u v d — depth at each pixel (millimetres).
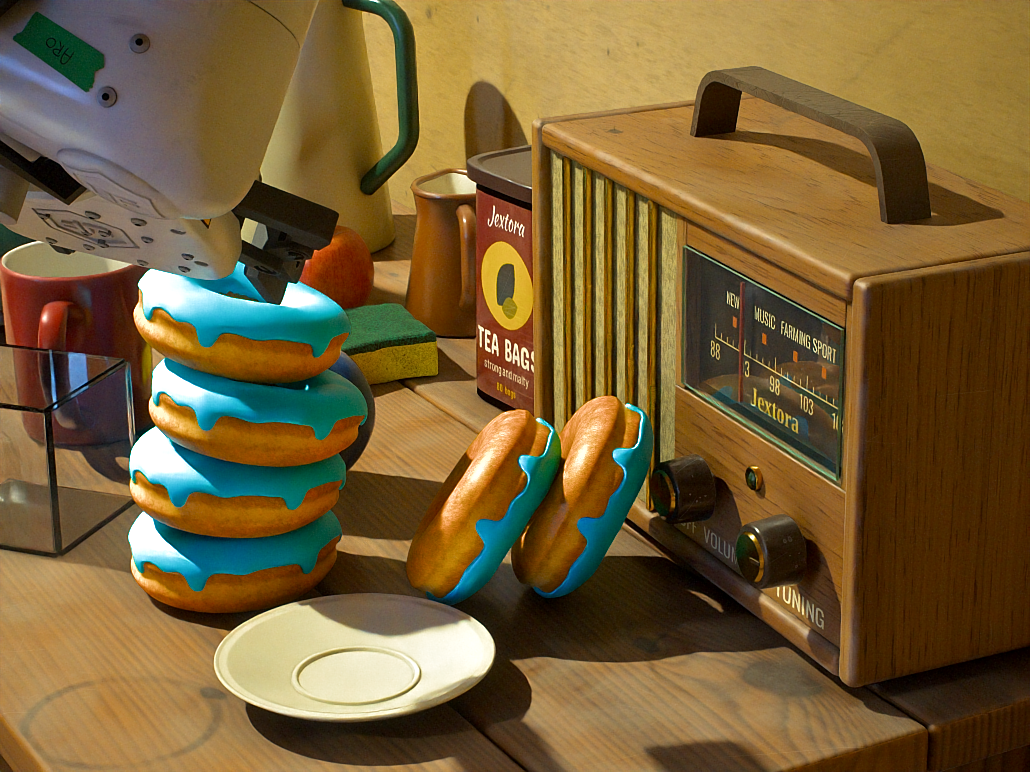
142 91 709
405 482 1270
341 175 1624
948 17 1231
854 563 1006
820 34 1329
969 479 1016
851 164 1136
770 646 1084
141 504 1112
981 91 1218
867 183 1104
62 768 987
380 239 1656
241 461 1090
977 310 991
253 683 1027
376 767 985
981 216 1052
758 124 1210
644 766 983
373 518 1225
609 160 1155
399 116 1599
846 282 978
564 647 1086
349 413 1106
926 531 1015
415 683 1038
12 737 1020
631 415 1110
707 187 1101
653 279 1138
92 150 721
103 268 1362
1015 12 1185
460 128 1728
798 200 1079
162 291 1091
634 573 1159
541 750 997
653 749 996
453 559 1082
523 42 1625
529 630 1102
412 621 1082
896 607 1020
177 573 1109
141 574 1128
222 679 1020
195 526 1099
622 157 1153
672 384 1143
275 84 737
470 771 981
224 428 1081
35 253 1349
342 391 1115
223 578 1106
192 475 1095
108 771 984
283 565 1112
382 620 1085
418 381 1414
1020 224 1040
